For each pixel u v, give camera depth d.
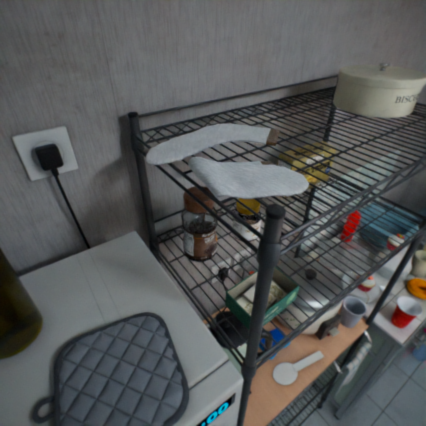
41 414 0.318
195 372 0.353
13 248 0.550
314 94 0.779
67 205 0.548
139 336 0.380
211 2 0.541
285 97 0.751
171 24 0.518
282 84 0.755
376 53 0.935
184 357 0.368
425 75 0.604
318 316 0.566
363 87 0.603
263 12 0.616
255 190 0.368
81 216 0.602
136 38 0.496
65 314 0.419
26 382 0.345
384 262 0.683
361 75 0.606
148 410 0.311
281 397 0.877
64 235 0.600
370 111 0.617
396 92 0.584
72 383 0.333
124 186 0.628
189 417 0.317
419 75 0.602
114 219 0.655
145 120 0.581
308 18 0.697
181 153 0.459
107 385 0.331
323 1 0.698
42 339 0.388
